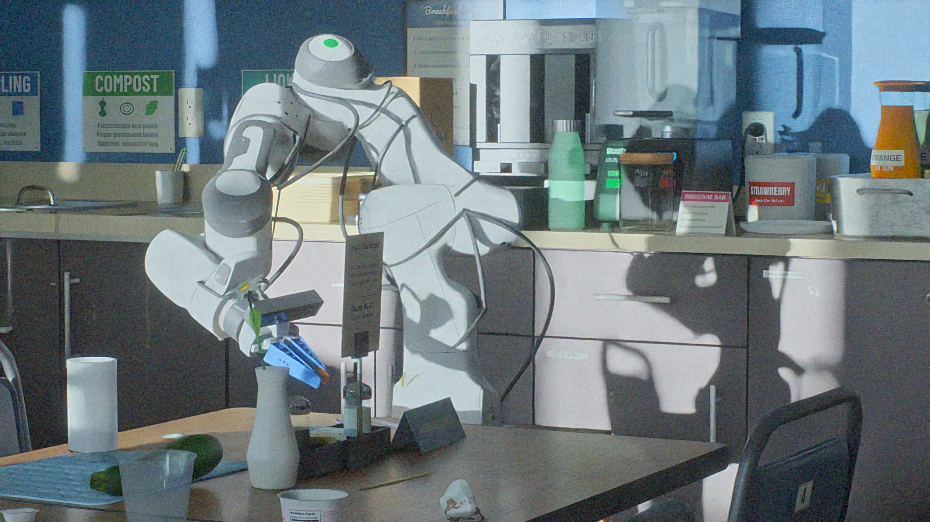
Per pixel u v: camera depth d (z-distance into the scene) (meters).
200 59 5.287
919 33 4.492
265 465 2.533
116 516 2.377
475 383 3.360
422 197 3.317
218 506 2.437
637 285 4.075
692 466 2.761
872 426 3.888
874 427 3.886
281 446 2.536
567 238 4.106
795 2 4.607
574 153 4.539
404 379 3.376
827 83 4.587
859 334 3.888
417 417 2.831
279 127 3.410
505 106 4.593
